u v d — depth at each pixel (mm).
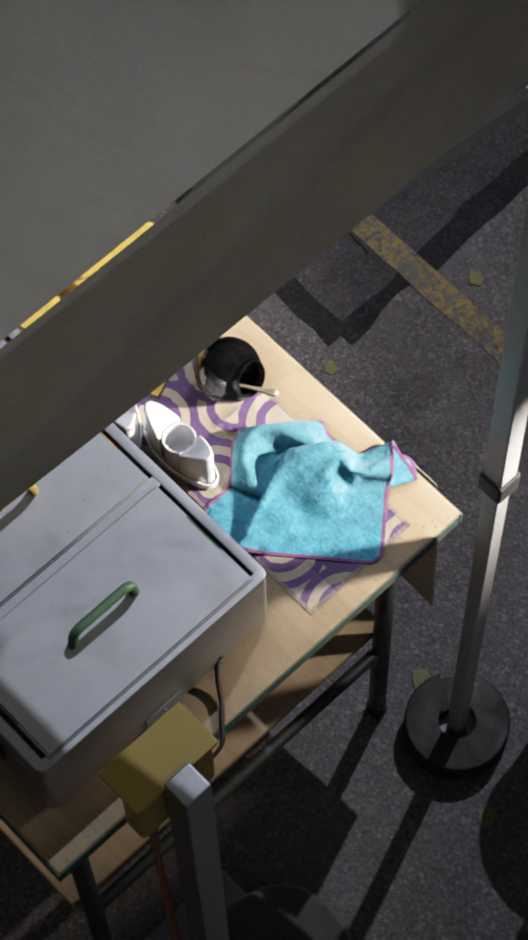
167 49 1744
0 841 3792
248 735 3543
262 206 1840
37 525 2982
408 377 4124
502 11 1915
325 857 3770
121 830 3486
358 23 1787
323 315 4178
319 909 3651
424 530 3154
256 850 3777
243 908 3644
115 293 1760
